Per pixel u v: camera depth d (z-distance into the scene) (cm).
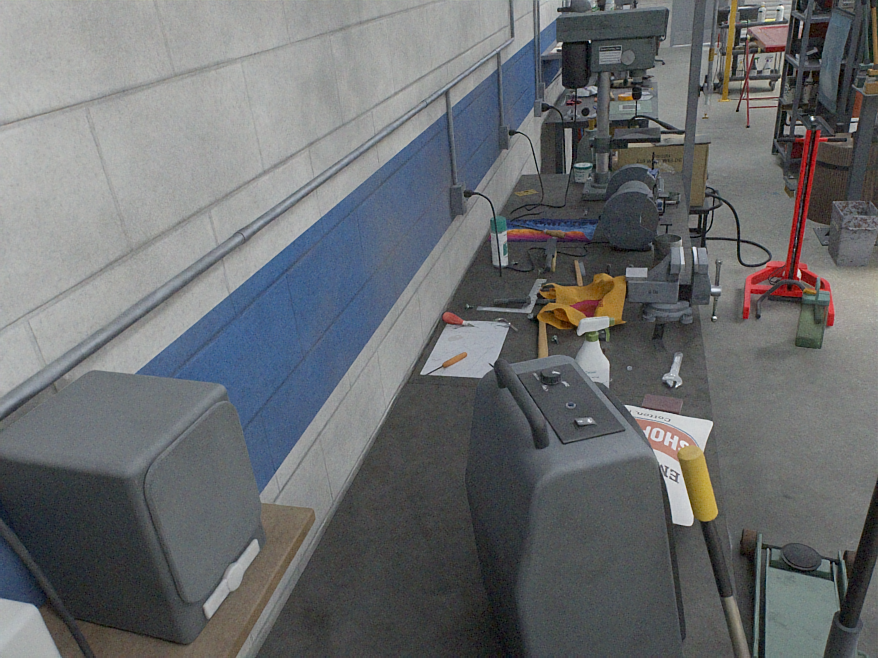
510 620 115.0
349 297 178.1
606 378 195.0
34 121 84.5
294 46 145.3
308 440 158.8
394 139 205.7
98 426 76.1
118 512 72.0
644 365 216.6
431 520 164.7
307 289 155.2
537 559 101.1
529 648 109.2
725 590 104.9
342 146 170.3
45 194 86.4
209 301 119.9
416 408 206.5
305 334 155.2
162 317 108.2
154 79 104.5
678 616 116.1
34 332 85.6
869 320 394.3
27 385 82.6
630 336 233.2
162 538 73.0
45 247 86.6
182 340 113.2
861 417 318.7
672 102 955.7
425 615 141.0
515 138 400.6
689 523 149.8
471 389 213.0
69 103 89.4
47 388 87.8
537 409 99.1
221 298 123.3
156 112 105.2
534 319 248.3
